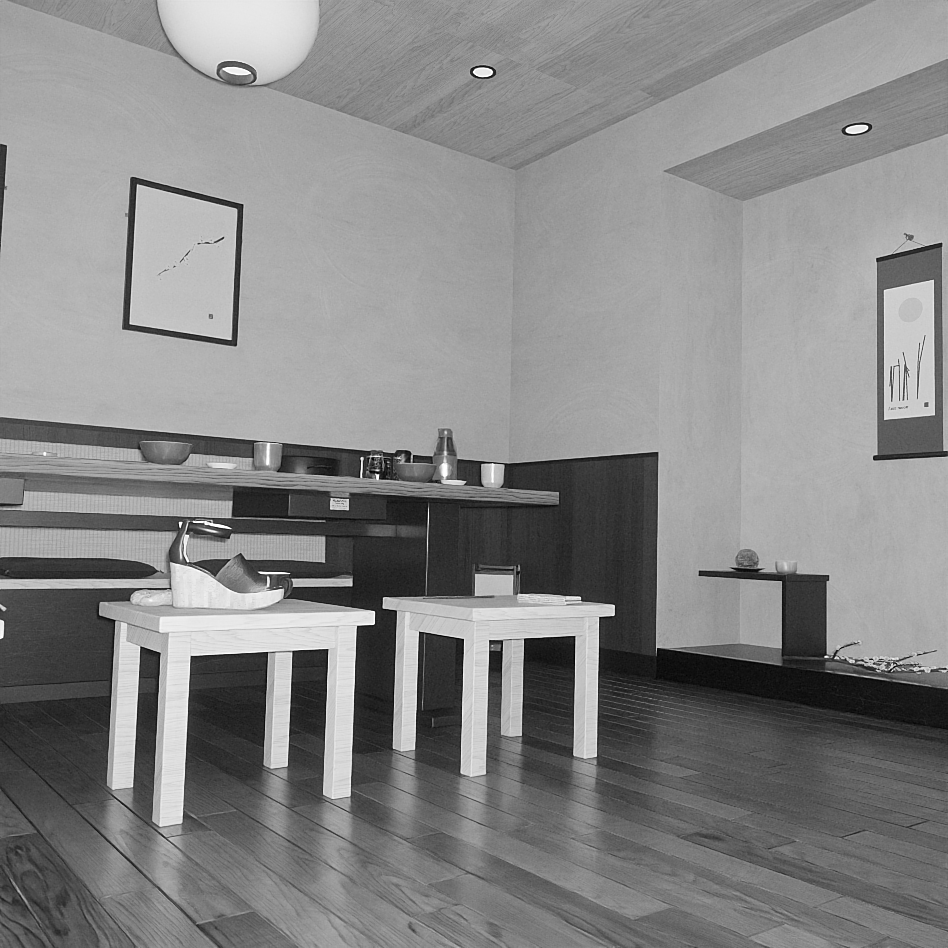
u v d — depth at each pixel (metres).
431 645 2.844
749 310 4.273
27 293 3.409
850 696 3.168
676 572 3.966
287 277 4.035
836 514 3.858
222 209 3.862
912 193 3.684
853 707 3.157
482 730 2.185
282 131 4.049
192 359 3.768
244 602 1.910
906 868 1.618
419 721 2.769
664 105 4.030
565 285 4.469
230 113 3.909
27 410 3.393
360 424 4.222
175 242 3.737
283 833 1.716
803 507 3.984
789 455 4.055
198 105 3.827
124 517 2.489
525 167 4.774
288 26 2.399
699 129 3.864
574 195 4.459
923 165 3.656
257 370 3.934
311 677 3.542
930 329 3.566
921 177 3.659
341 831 1.737
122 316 3.609
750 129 3.656
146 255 3.666
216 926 1.301
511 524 4.679
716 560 4.126
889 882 1.547
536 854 1.639
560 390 4.449
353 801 1.937
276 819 1.799
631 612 3.994
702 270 4.149
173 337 3.725
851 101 3.349
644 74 3.815
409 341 4.399
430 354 4.468
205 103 3.845
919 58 3.118
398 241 4.385
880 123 3.515
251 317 3.928
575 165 4.467
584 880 1.519
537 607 2.265
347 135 4.243
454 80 3.907
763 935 1.321
